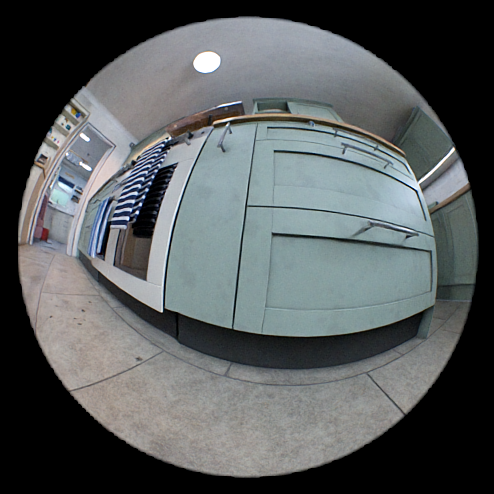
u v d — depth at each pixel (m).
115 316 0.293
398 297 0.173
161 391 0.107
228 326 0.244
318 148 0.292
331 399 0.101
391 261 0.200
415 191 0.191
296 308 0.235
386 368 0.102
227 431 0.054
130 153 1.343
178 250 0.302
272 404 0.126
